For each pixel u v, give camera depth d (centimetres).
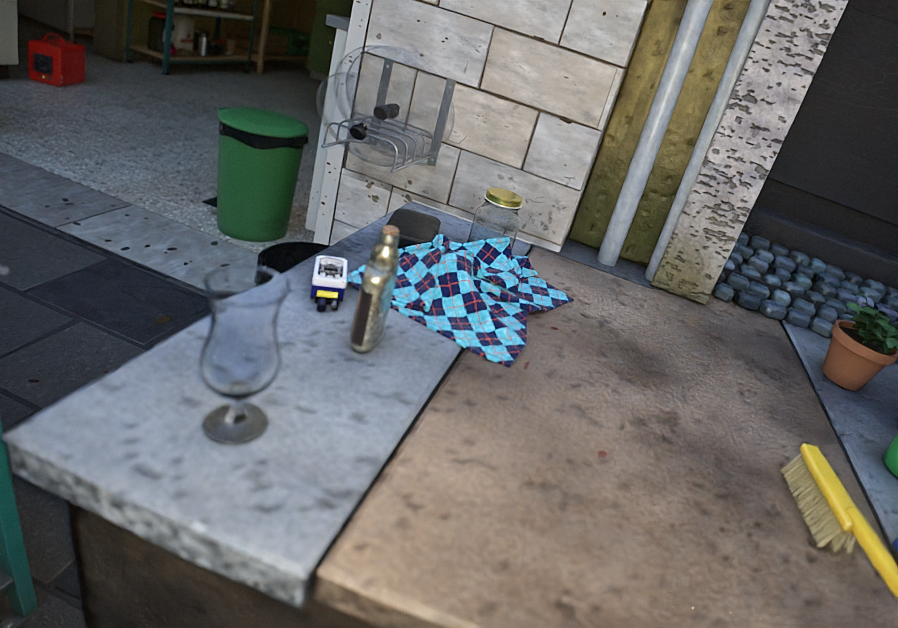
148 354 65.7
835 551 71.8
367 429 66.5
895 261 174.4
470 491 63.2
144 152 245.0
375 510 56.8
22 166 198.5
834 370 120.4
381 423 68.1
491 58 128.0
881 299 178.6
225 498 52.1
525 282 119.0
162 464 52.9
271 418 63.1
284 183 199.4
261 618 59.0
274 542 49.6
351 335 78.0
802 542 71.7
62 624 77.8
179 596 60.6
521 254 133.3
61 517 92.2
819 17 113.0
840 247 175.2
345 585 49.0
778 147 123.7
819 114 174.3
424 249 110.4
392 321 89.6
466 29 126.7
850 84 169.5
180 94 342.7
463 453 68.3
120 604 63.8
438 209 143.7
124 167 225.0
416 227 114.3
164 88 344.2
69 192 192.9
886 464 94.8
